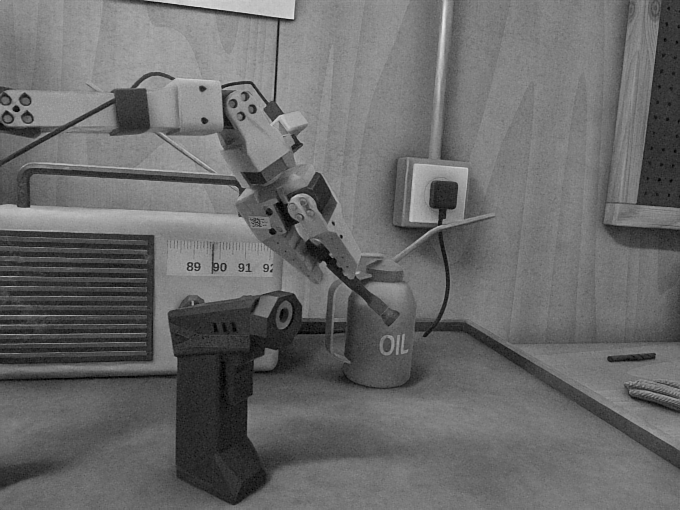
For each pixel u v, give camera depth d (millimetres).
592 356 760
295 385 491
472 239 772
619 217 788
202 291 482
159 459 342
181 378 313
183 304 462
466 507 311
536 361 563
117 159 645
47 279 437
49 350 448
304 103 686
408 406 459
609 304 847
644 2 741
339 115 699
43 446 346
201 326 296
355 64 693
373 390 491
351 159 712
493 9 724
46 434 362
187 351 305
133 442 362
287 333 290
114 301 458
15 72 604
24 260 430
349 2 679
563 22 751
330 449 373
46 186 631
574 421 446
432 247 759
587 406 475
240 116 332
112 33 621
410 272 758
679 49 774
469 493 327
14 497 287
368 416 433
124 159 647
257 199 370
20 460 326
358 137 710
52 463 326
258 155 340
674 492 338
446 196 668
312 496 313
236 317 281
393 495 320
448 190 668
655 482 350
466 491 329
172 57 641
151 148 652
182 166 664
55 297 441
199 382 305
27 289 434
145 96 291
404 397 479
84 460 333
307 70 680
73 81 620
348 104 699
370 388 496
